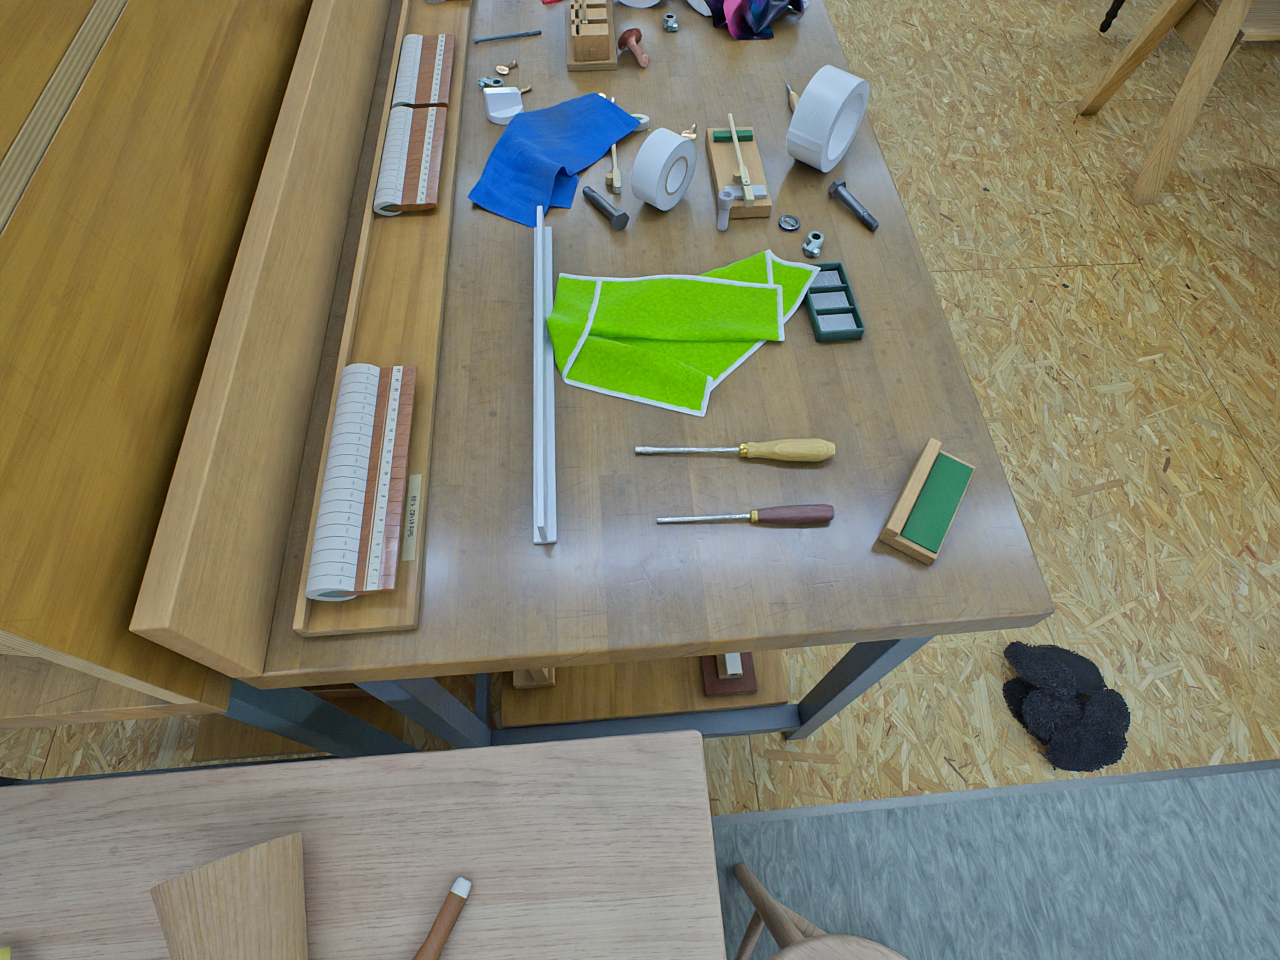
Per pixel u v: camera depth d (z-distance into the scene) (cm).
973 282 195.1
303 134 69.8
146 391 49.6
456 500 63.5
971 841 126.7
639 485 64.6
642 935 56.8
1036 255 201.0
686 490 64.4
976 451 67.1
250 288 58.3
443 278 75.2
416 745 133.1
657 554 61.3
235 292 58.1
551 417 67.5
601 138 88.1
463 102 92.4
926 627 59.7
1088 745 130.3
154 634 45.0
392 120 85.6
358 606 57.3
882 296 76.7
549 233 79.8
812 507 62.1
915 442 67.5
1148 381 179.3
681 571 60.6
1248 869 125.2
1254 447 169.9
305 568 57.7
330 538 56.9
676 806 61.5
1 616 36.8
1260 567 154.3
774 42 100.8
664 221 81.8
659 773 62.8
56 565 40.6
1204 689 140.9
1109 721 134.6
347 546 56.9
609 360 70.2
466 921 57.0
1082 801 130.3
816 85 78.6
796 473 65.5
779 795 130.0
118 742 132.2
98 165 46.2
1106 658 143.7
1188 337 186.9
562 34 100.8
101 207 46.2
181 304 54.4
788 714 121.7
